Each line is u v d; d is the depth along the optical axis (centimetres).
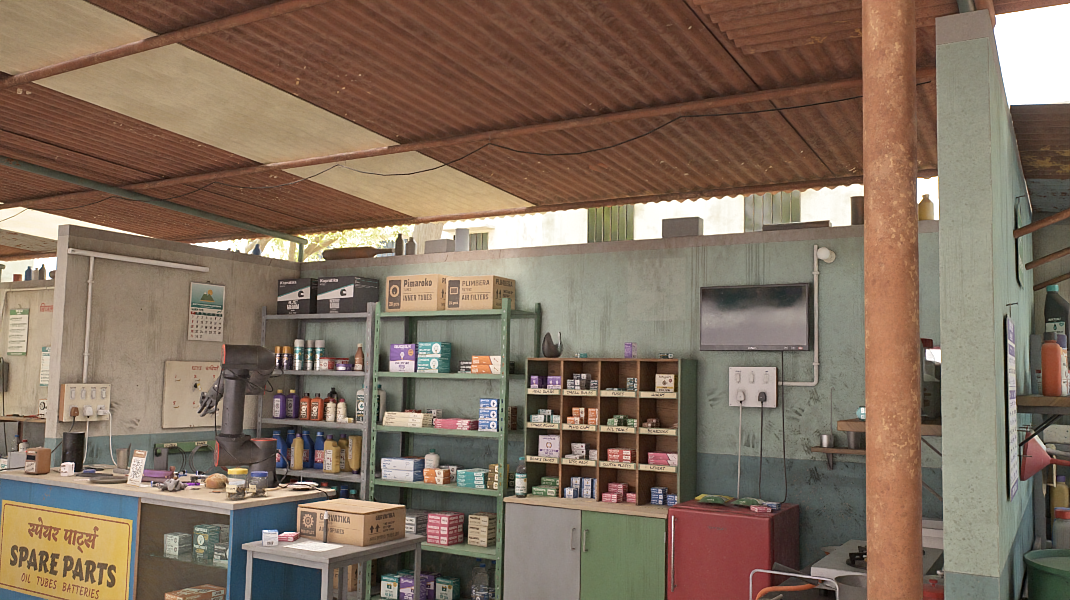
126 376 510.4
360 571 550.4
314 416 570.2
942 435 182.2
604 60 314.6
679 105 346.2
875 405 101.9
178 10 294.5
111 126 421.4
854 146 393.7
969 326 181.2
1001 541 181.9
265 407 598.0
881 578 99.9
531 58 315.7
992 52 192.8
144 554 387.0
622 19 280.3
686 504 422.5
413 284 534.0
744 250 464.1
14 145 457.2
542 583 462.3
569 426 481.1
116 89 367.2
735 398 455.1
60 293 482.2
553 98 355.5
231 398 390.8
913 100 104.0
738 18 264.7
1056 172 316.4
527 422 494.9
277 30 303.9
